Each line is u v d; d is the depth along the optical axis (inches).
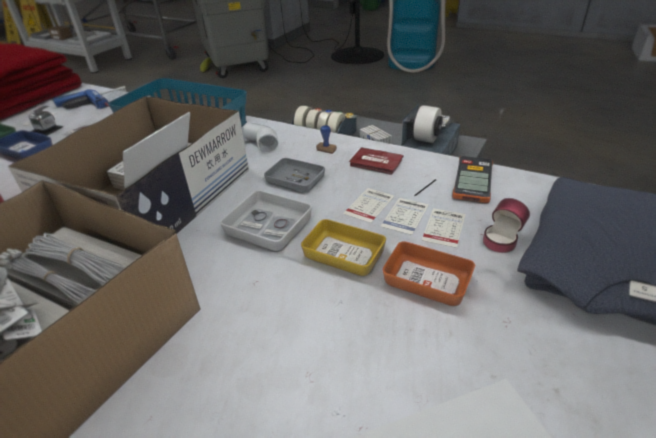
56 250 23.99
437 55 157.49
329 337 24.32
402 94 142.85
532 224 31.35
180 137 29.98
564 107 129.91
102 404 21.65
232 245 30.91
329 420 20.57
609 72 150.52
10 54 53.83
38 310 21.79
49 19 205.24
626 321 24.33
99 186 36.76
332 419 20.60
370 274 28.07
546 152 109.63
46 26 209.59
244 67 170.73
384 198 34.63
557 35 186.61
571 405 20.66
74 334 19.14
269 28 183.75
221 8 146.34
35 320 20.86
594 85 142.08
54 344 18.43
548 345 23.32
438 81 150.56
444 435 19.77
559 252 26.65
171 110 38.67
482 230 31.06
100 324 20.20
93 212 26.26
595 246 26.87
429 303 25.95
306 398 21.50
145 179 28.32
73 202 26.95
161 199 30.01
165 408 21.39
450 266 27.82
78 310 18.98
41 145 42.42
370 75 157.94
